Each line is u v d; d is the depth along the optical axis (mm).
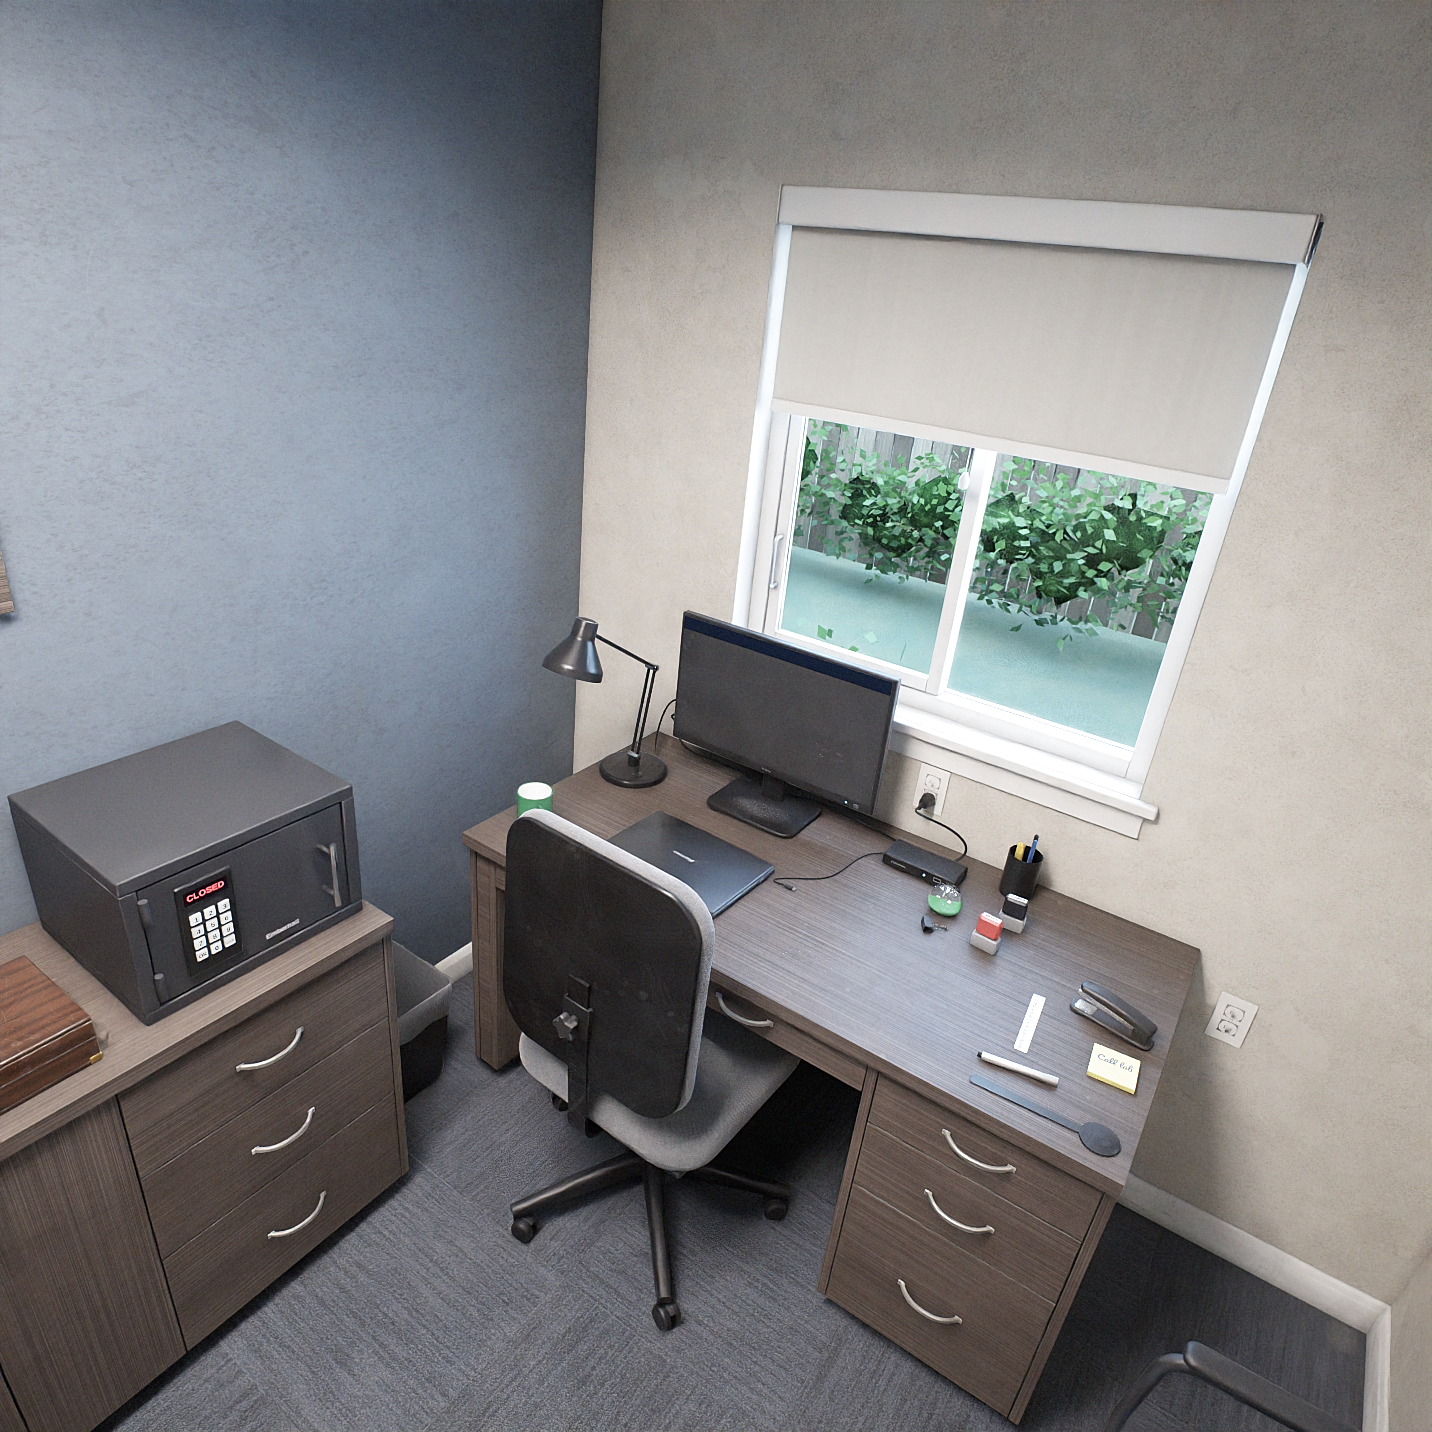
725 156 1945
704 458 2205
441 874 2459
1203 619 1695
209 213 1484
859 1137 1648
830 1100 2369
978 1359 1649
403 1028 2112
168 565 1611
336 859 1576
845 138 1795
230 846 1442
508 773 2559
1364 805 1635
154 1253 1496
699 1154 1671
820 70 1781
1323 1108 1835
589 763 2755
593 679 1993
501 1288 1851
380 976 1743
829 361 1988
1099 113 1545
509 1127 2204
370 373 1821
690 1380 1725
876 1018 1619
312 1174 1755
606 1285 1877
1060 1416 1719
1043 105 1588
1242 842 1774
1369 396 1455
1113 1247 2054
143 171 1386
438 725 2280
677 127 1986
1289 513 1567
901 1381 1756
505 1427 1622
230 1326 1728
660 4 1921
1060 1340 1853
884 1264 1712
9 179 1254
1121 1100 1495
